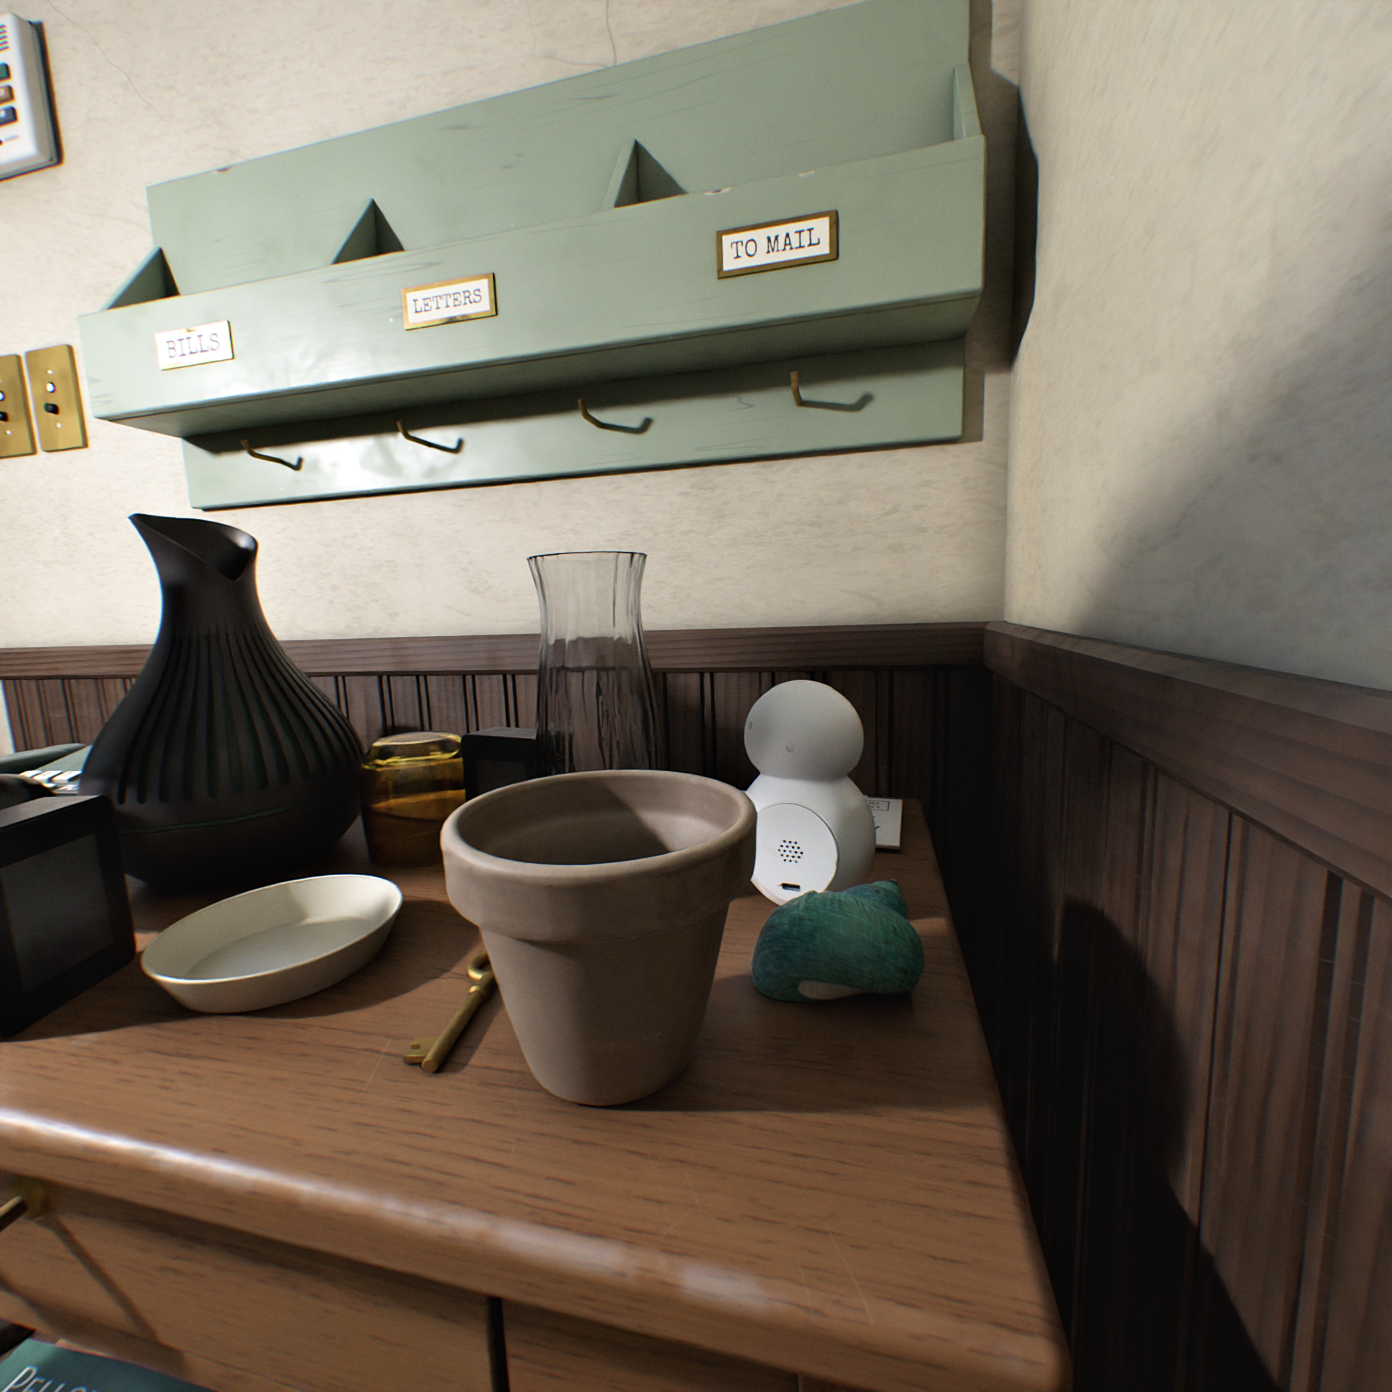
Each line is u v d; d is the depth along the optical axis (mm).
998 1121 216
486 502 650
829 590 580
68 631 815
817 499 572
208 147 670
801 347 522
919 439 535
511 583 656
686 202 472
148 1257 266
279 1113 230
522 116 576
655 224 480
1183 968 214
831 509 570
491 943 218
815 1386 191
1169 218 248
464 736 451
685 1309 169
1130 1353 257
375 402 618
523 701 659
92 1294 279
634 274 488
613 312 496
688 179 549
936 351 522
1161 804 230
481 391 599
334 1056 259
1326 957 150
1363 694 135
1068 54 371
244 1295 254
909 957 266
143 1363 280
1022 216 480
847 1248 175
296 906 374
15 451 788
